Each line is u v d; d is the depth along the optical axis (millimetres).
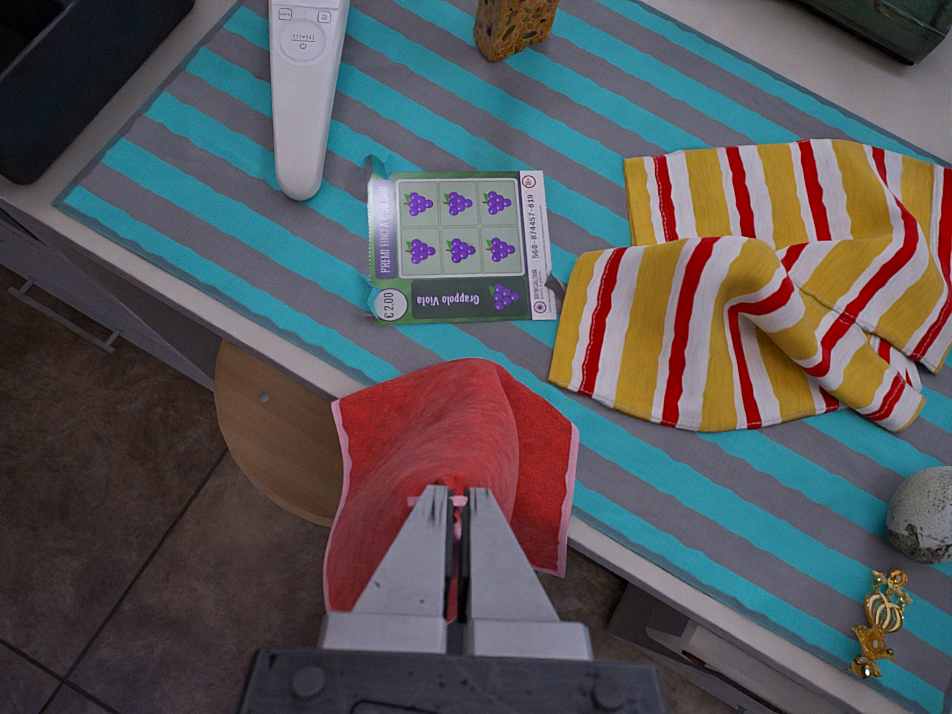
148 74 405
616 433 370
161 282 372
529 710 132
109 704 1213
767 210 406
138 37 390
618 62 434
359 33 424
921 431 385
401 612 165
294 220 387
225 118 401
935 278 384
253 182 391
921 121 443
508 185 403
